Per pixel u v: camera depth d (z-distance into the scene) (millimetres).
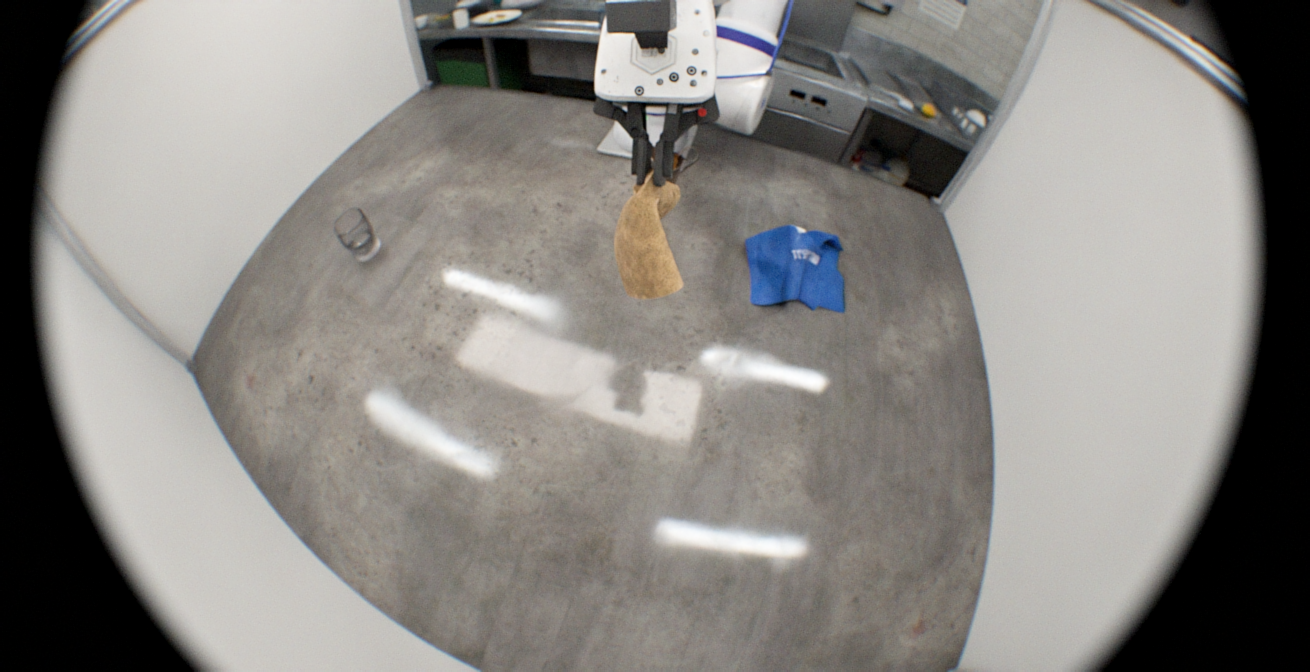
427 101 1053
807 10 1533
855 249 744
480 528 367
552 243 691
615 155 877
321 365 469
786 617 300
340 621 148
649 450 467
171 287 298
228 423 322
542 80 2426
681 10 247
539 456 447
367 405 447
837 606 300
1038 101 447
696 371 550
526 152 873
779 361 567
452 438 444
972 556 296
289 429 376
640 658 263
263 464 311
